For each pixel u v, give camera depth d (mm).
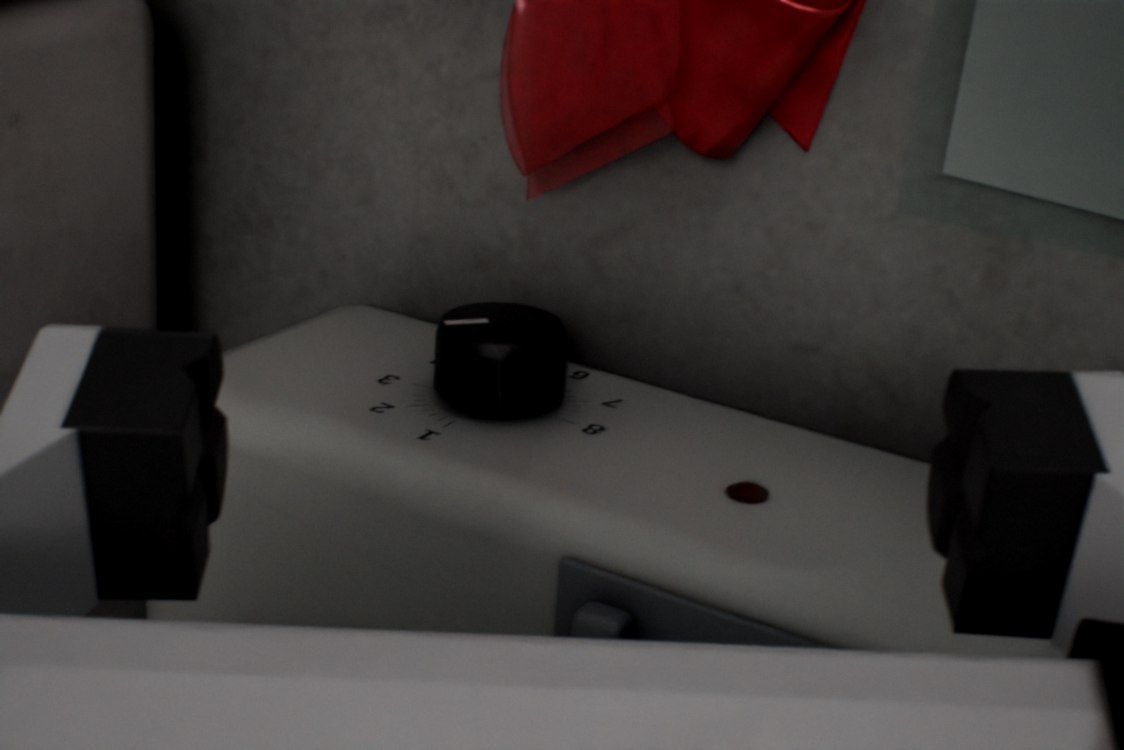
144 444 145
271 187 376
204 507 155
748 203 318
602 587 268
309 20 358
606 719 107
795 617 255
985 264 299
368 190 362
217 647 111
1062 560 150
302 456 296
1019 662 114
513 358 296
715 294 327
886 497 284
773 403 327
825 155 308
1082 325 293
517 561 277
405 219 359
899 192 303
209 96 378
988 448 147
